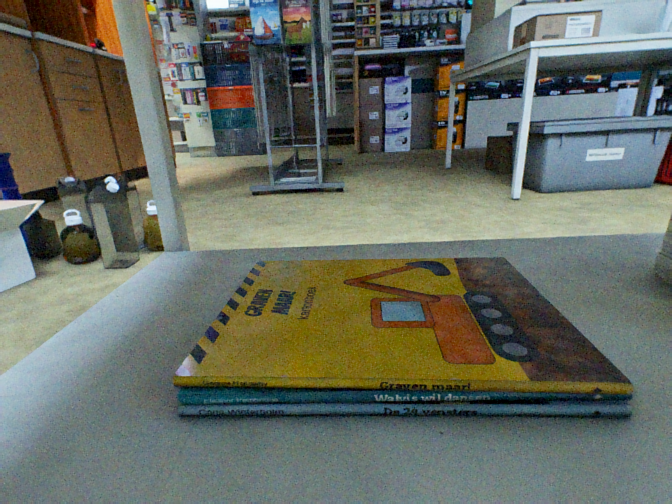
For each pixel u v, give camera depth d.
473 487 0.199
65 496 0.206
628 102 4.018
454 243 0.569
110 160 2.665
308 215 1.622
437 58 4.144
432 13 5.366
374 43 3.908
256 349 0.281
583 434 0.228
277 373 0.253
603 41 1.478
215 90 4.806
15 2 2.011
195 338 0.350
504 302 0.331
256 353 0.276
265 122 1.993
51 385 0.297
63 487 0.212
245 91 4.924
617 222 1.305
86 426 0.254
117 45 2.958
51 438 0.246
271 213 1.691
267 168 3.355
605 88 3.974
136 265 1.132
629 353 0.299
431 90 4.252
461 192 1.926
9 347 0.732
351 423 0.244
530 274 0.449
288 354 0.273
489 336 0.282
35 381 0.303
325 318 0.319
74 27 2.475
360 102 4.169
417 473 0.208
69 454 0.233
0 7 2.021
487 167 2.638
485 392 0.241
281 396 0.247
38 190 2.152
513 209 1.545
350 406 0.247
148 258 1.187
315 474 0.210
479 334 0.285
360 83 4.106
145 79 0.517
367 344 0.280
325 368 0.255
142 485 0.210
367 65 4.137
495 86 3.987
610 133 1.696
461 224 1.376
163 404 0.269
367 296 0.355
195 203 1.994
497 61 1.814
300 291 0.372
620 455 0.214
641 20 1.724
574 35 1.499
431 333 0.290
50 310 0.874
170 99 5.956
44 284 1.025
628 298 0.383
